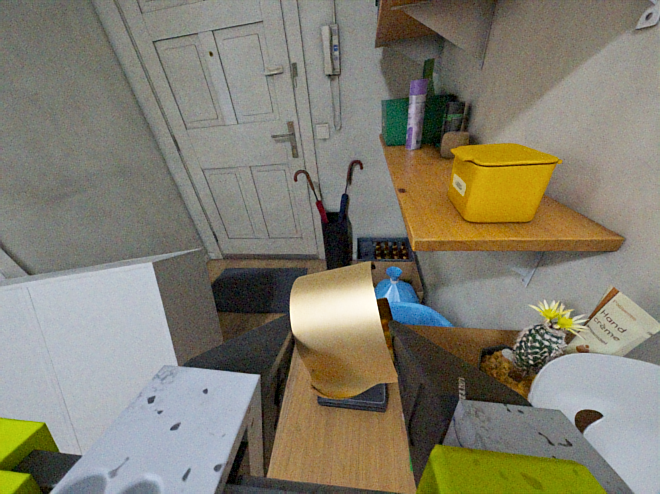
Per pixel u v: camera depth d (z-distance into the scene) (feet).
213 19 4.135
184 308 2.730
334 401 0.971
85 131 4.141
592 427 0.732
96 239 4.304
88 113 4.186
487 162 1.036
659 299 0.870
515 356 0.821
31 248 3.467
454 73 2.906
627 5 0.970
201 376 0.164
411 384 0.257
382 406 0.938
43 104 3.600
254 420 0.165
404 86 4.277
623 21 0.986
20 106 3.360
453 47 2.933
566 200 1.278
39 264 3.551
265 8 3.957
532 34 1.532
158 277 2.370
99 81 4.360
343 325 0.283
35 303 2.246
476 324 2.349
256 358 0.231
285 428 0.951
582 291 1.184
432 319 2.812
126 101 4.851
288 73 4.420
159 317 2.376
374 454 0.855
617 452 0.732
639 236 0.934
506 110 1.825
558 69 1.325
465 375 0.235
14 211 3.300
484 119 2.169
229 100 4.822
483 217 1.166
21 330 2.259
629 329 0.793
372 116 4.615
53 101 3.716
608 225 1.054
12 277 3.249
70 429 2.405
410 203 1.497
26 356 2.289
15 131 3.311
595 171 1.114
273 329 0.302
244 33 4.210
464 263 2.636
